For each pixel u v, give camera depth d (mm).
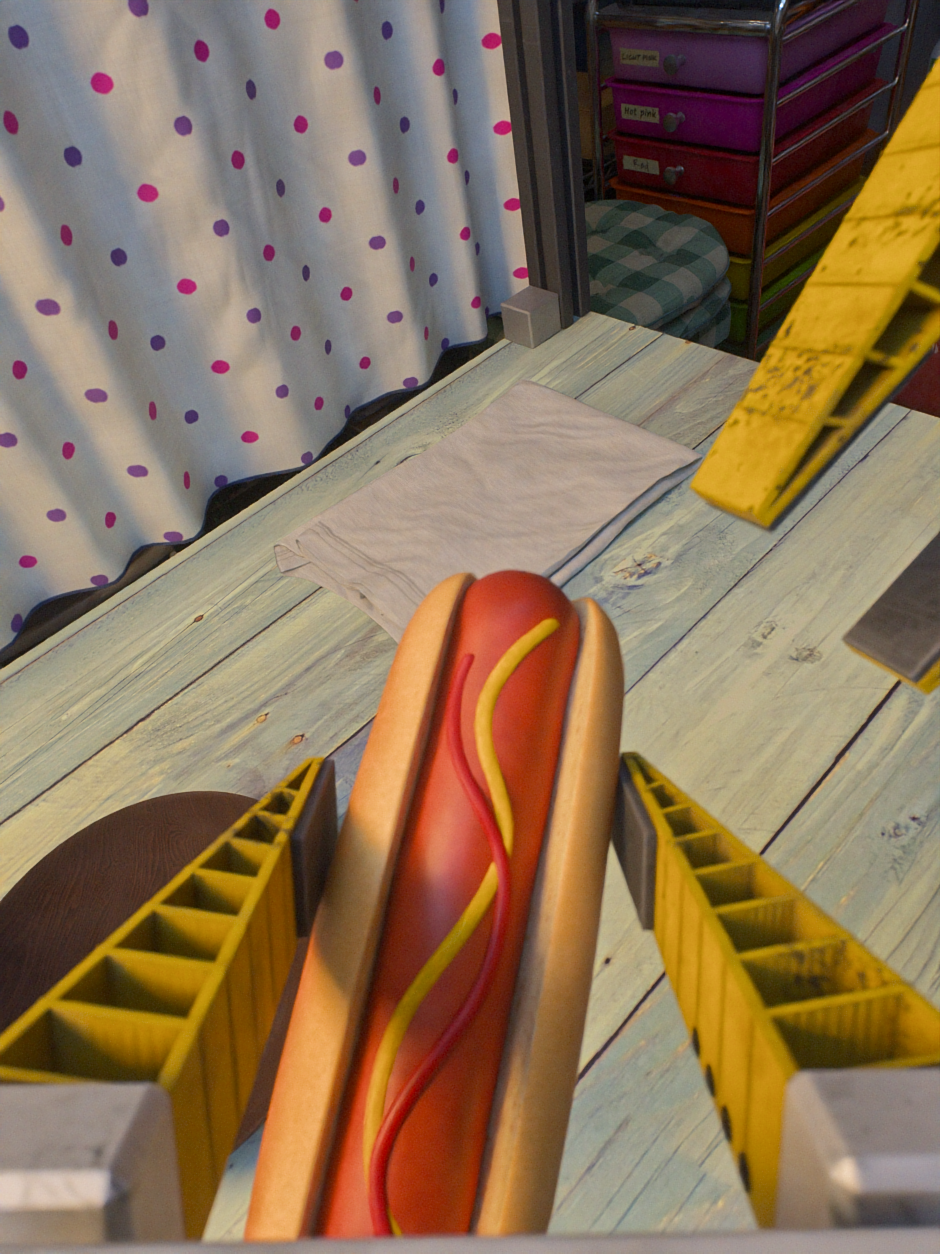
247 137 560
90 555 613
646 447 625
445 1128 129
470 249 735
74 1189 65
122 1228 66
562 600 153
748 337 1397
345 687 530
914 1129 68
